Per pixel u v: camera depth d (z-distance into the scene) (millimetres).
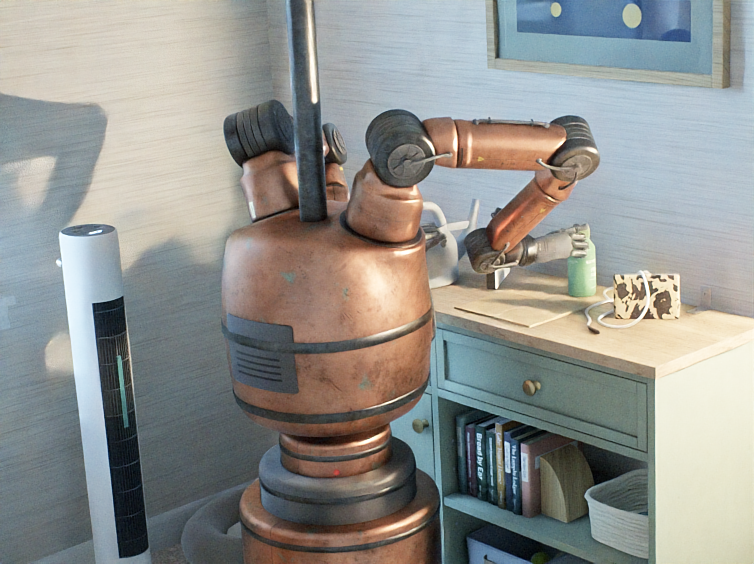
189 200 3824
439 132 2667
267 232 2734
